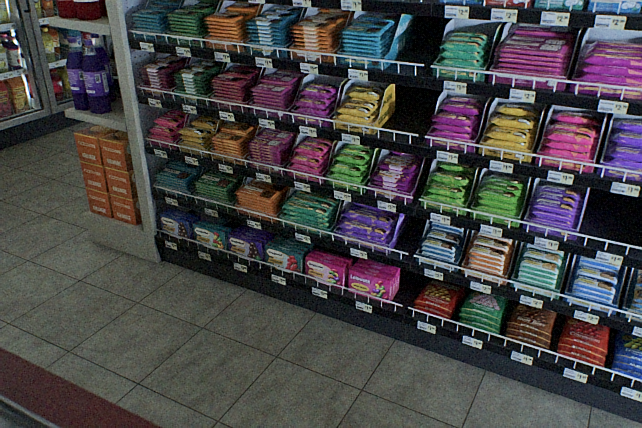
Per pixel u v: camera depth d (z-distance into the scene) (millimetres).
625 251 1515
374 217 1902
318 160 1896
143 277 2366
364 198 1825
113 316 2136
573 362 1713
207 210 2202
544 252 1688
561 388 1769
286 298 2202
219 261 2255
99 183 2467
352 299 1996
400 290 2041
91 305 2196
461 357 1908
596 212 1657
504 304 1862
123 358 1932
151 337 2028
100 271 2407
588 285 1593
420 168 1815
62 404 610
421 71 1600
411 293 2024
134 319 2119
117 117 2260
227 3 1950
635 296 1553
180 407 1739
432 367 1892
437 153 1640
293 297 2181
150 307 2184
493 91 1495
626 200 1691
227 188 2131
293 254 2093
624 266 1628
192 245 2322
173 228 2363
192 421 1691
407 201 1772
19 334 2046
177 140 2164
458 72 1532
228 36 1844
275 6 1917
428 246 1792
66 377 1854
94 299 2231
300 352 1957
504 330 1844
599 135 1509
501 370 1851
